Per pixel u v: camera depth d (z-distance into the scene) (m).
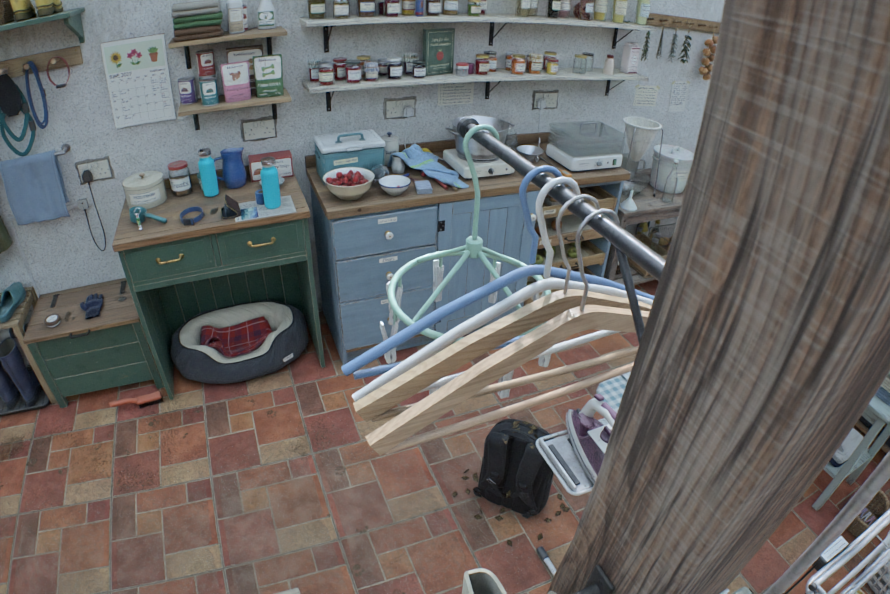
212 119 2.286
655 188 3.063
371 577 1.781
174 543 1.803
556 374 0.591
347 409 2.473
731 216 0.254
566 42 2.774
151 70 2.041
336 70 2.297
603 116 3.142
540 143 3.028
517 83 2.804
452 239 2.521
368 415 0.516
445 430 0.514
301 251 2.299
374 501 2.061
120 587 1.612
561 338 0.508
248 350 2.666
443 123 2.771
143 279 2.057
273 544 1.857
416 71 2.362
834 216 0.199
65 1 1.738
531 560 1.866
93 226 2.293
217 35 1.929
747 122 0.231
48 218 2.086
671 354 0.315
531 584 1.782
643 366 0.343
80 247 2.314
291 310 2.738
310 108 2.451
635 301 0.429
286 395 2.521
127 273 2.015
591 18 2.720
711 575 0.359
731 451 0.278
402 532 1.949
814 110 0.196
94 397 2.384
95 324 2.161
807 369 0.225
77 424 2.226
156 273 2.069
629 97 3.138
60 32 1.793
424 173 2.504
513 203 2.540
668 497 0.337
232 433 2.297
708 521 0.302
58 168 2.034
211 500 1.989
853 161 0.185
